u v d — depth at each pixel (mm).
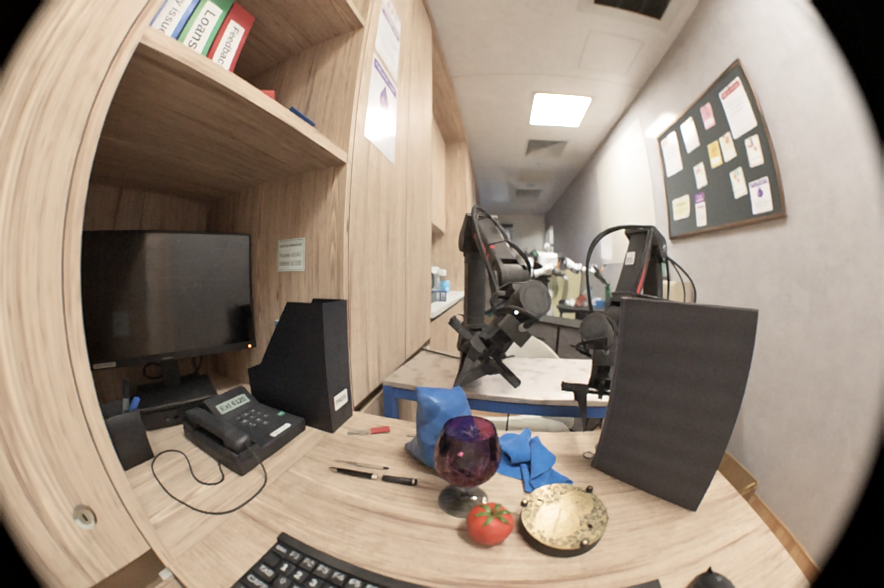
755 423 540
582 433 459
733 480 535
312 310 475
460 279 3086
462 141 2953
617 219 2491
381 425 536
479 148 3322
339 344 525
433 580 187
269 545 201
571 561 184
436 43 1378
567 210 4616
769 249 557
